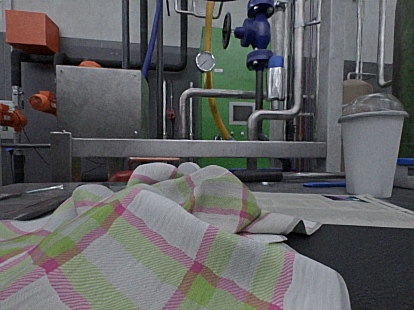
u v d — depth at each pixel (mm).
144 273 91
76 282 84
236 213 155
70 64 2324
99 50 2469
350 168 334
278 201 271
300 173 476
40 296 75
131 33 2518
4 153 2368
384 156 301
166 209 105
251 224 161
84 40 2444
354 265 119
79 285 83
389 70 3071
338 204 258
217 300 84
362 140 312
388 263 121
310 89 2798
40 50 2281
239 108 2156
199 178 181
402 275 109
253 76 2172
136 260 95
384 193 308
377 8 3000
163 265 94
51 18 2384
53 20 2387
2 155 2366
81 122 502
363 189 318
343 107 2432
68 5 2404
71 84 496
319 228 177
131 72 515
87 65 2160
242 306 82
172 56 2597
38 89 2390
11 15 2117
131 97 517
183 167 344
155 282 89
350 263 121
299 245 144
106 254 95
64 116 496
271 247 93
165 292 86
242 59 2148
